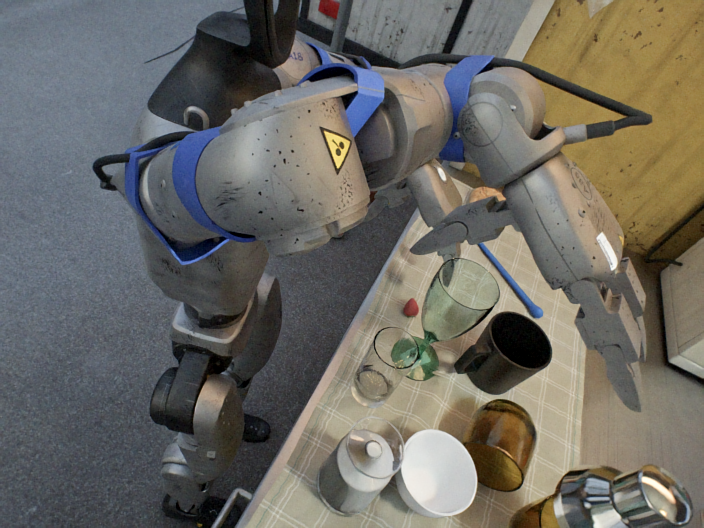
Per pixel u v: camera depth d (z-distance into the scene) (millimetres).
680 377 769
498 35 2127
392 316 691
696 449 682
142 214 318
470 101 283
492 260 823
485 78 277
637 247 962
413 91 246
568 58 797
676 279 869
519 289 783
